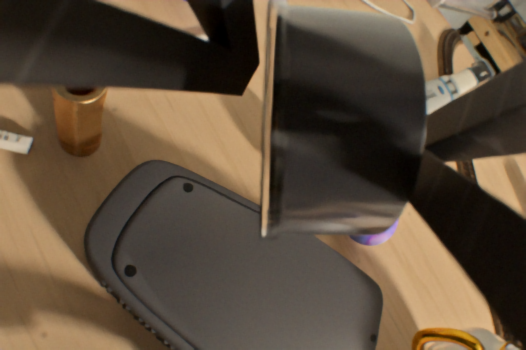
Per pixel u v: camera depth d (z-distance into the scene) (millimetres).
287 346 115
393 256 211
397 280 204
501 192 392
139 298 96
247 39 62
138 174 112
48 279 104
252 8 57
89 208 123
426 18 525
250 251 124
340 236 191
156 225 108
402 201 51
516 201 422
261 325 114
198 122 169
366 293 147
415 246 230
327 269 140
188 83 50
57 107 98
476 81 387
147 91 159
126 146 142
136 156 143
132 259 99
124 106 149
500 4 1360
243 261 121
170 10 190
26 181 112
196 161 159
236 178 168
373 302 147
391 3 440
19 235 104
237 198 131
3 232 101
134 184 110
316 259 139
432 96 290
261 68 213
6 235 101
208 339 102
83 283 111
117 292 94
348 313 137
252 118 190
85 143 121
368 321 141
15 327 92
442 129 52
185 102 169
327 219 54
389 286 198
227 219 124
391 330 184
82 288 110
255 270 122
